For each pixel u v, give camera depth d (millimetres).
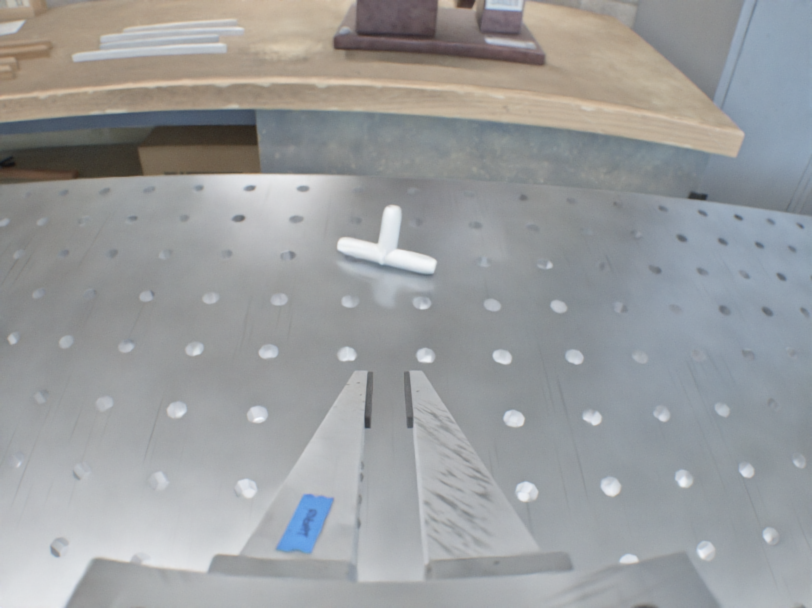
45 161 1245
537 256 438
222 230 435
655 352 367
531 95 632
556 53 788
